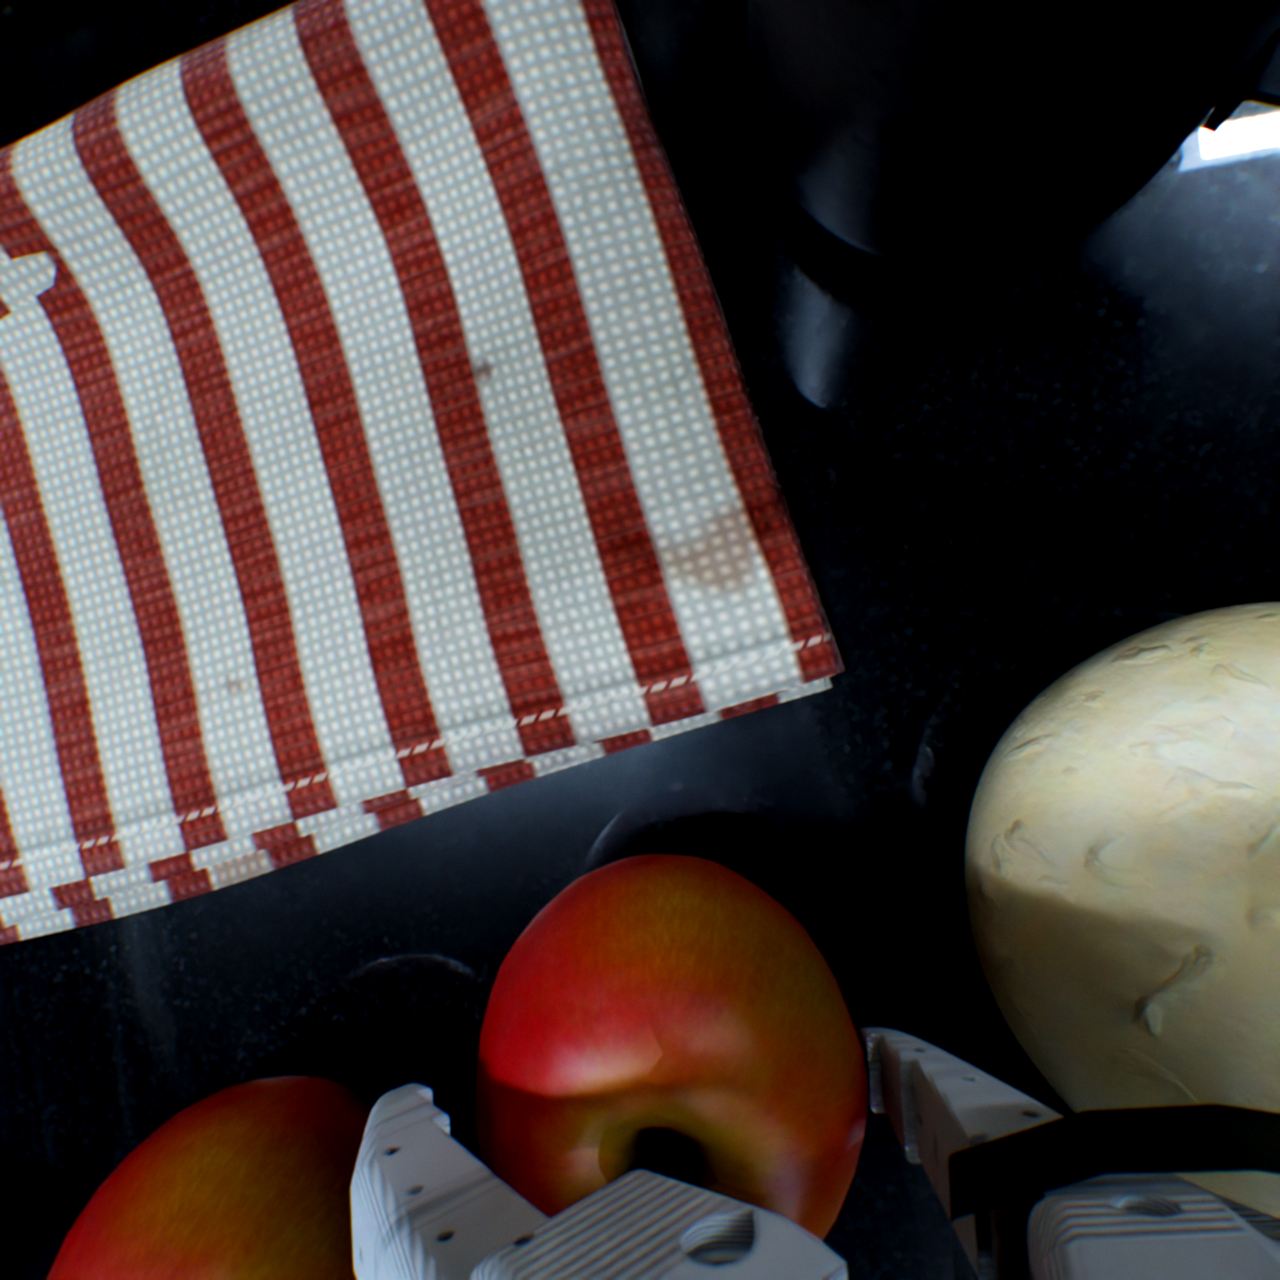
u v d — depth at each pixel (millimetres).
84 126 159
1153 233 139
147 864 168
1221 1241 52
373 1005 166
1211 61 91
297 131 154
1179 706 100
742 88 151
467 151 152
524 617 152
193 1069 174
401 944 165
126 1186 127
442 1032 164
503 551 154
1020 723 121
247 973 171
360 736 157
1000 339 143
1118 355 140
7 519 174
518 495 154
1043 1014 107
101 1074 178
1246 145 136
